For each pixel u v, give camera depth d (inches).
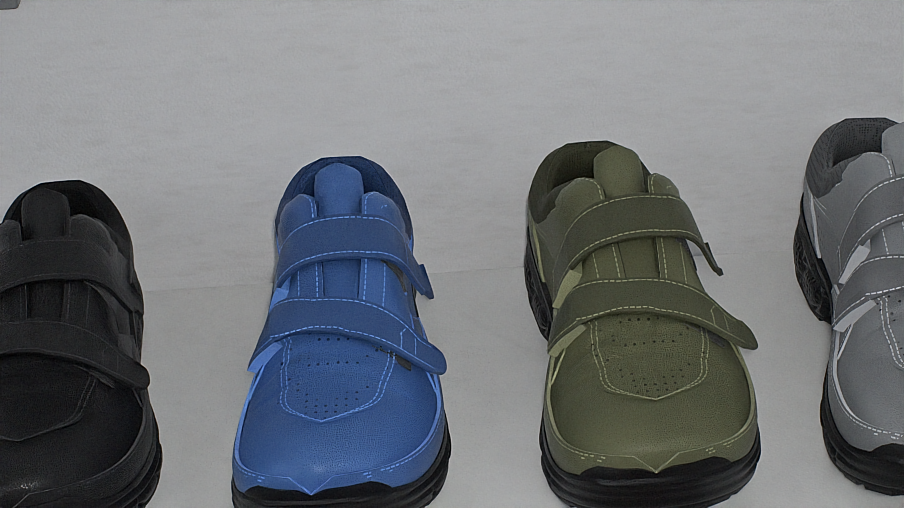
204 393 38.96
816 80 41.37
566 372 34.99
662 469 32.47
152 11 39.41
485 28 40.14
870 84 41.51
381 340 34.51
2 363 34.73
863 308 35.49
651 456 32.44
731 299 41.65
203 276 43.19
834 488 34.94
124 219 42.20
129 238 39.85
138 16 39.46
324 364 34.31
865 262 35.75
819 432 36.67
